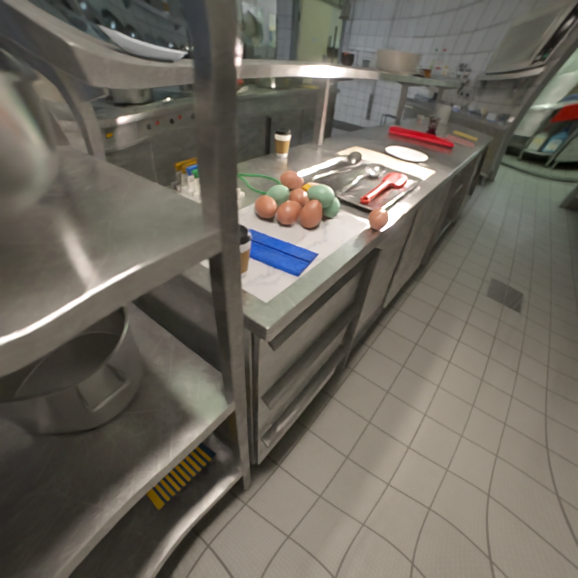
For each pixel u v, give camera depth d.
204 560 0.939
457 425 1.410
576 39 3.517
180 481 0.880
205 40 0.255
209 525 1.014
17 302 0.264
